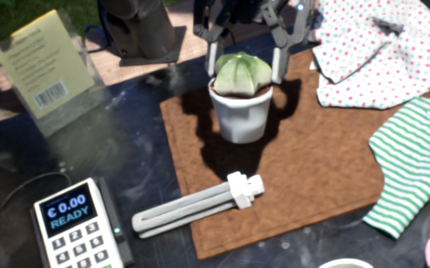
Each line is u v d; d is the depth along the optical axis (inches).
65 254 38.02
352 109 40.97
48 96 46.82
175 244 38.68
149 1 45.91
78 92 47.78
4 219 42.93
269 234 37.30
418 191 35.94
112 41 49.88
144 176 42.17
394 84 40.79
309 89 42.75
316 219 37.13
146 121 44.89
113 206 39.97
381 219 36.04
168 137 43.30
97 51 50.06
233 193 37.86
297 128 41.16
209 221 38.78
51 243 38.67
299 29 35.17
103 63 49.34
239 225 38.12
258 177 38.49
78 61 46.50
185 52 47.88
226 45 47.27
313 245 36.47
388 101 40.05
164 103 45.20
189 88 45.70
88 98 47.56
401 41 40.73
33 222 40.74
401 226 35.42
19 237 41.78
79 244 38.16
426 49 40.38
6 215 43.09
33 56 44.74
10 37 43.31
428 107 39.46
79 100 47.67
